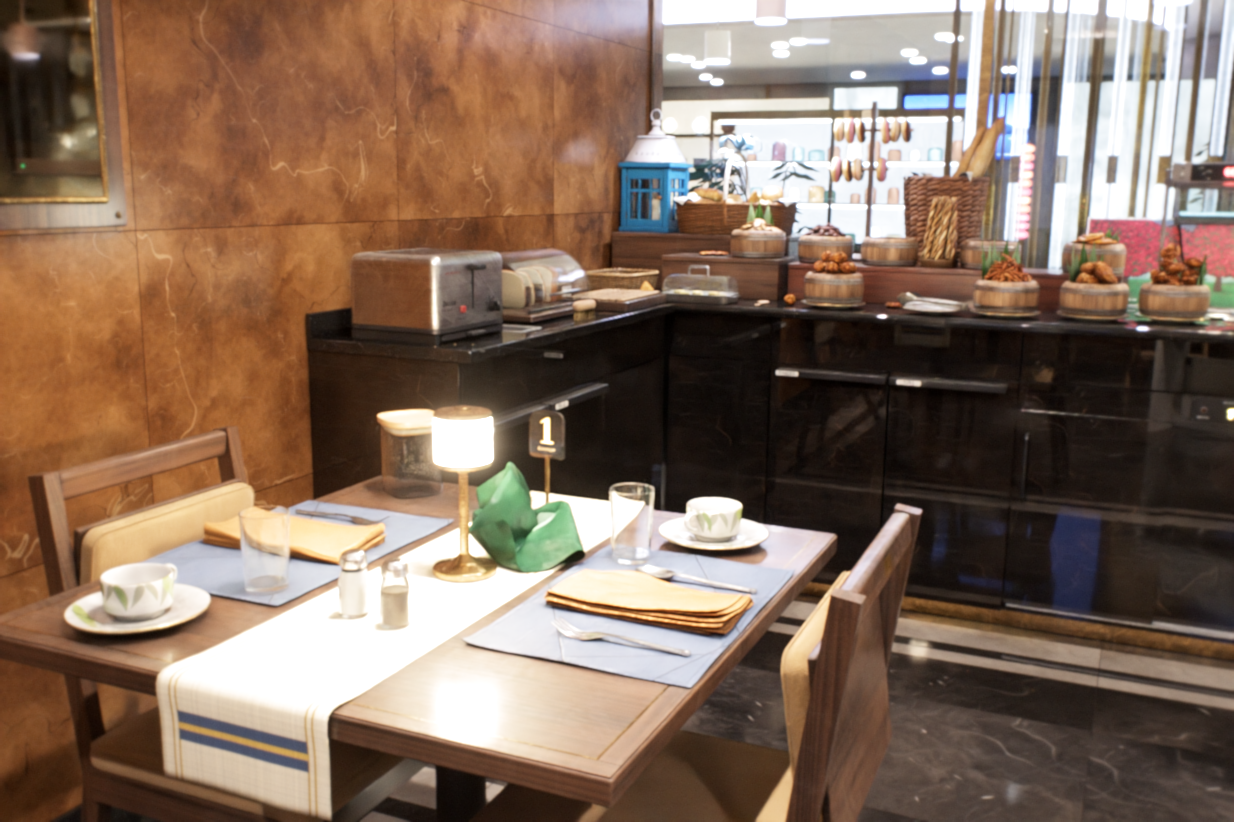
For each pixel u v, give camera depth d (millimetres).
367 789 1766
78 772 2312
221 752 1330
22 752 2188
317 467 2877
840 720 1405
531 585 1666
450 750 1203
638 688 1333
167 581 1505
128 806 1769
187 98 2415
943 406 3509
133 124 2294
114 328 2295
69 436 2221
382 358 2743
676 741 1794
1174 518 3319
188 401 2491
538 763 1163
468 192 3434
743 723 2920
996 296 3394
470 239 3467
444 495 2144
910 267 3778
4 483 2102
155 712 1879
